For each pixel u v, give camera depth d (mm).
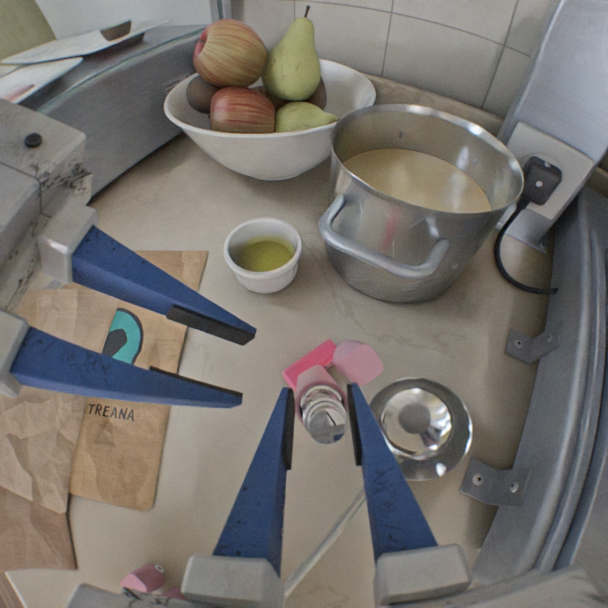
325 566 171
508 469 202
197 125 335
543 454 163
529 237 323
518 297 284
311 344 255
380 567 54
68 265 84
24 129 68
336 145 233
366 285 265
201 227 323
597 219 254
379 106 243
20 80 294
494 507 188
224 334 111
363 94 319
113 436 207
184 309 100
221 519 185
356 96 333
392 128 264
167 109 278
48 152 72
